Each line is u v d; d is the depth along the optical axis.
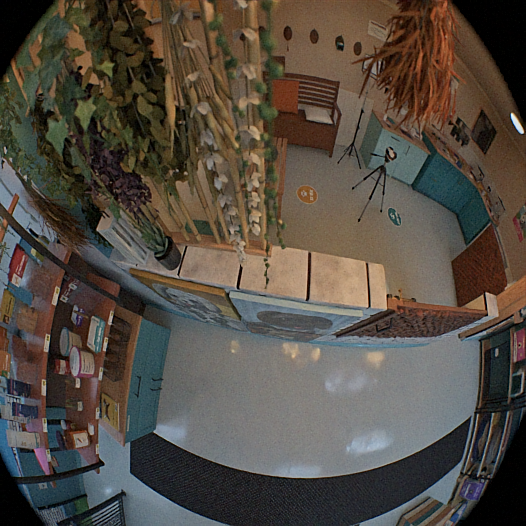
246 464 1.101
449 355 1.092
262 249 0.571
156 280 0.637
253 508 0.888
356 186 1.973
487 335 0.820
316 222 1.912
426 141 1.458
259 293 0.558
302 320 0.687
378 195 2.024
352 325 0.754
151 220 0.543
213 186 0.265
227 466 1.096
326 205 1.993
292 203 2.033
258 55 0.152
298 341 1.454
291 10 0.933
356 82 1.511
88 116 0.076
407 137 1.470
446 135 1.138
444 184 1.558
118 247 0.515
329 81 1.636
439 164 1.381
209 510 0.873
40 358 0.283
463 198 1.424
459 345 1.078
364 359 1.343
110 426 0.758
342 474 0.940
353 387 1.266
